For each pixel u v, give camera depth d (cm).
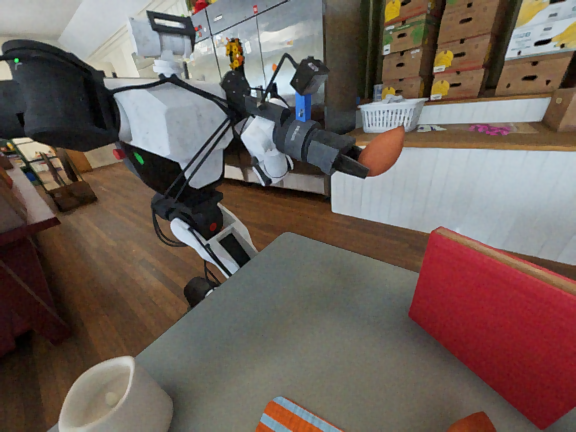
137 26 40.3
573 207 122.5
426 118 217.4
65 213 317.1
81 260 200.9
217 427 30.0
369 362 35.1
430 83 235.5
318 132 41.6
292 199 270.1
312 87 37.9
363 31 375.8
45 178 570.3
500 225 147.1
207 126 52.7
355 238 183.9
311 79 35.2
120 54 553.8
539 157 121.5
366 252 166.4
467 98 197.4
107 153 637.7
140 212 288.1
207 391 34.0
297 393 32.5
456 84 237.1
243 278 55.5
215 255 63.8
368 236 184.3
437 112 210.0
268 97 220.6
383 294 46.4
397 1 195.5
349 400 31.0
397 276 50.3
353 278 51.3
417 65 204.9
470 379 31.6
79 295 159.5
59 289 167.9
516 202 136.6
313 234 196.3
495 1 161.5
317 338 39.6
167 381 35.9
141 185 404.1
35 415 94.6
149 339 121.5
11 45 31.9
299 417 29.8
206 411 31.7
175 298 146.6
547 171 122.2
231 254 72.8
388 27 207.8
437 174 155.8
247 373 35.7
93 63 572.9
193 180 55.7
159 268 177.4
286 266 57.7
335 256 59.0
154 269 177.0
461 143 139.7
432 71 226.8
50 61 33.3
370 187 191.4
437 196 162.4
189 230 64.3
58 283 174.6
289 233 71.7
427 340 37.1
